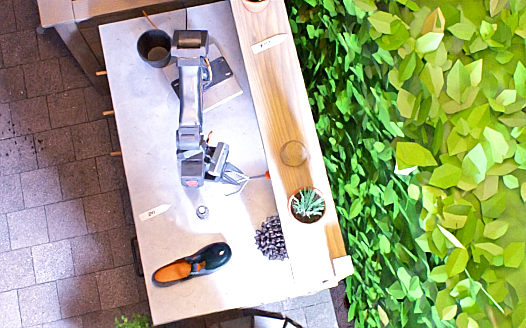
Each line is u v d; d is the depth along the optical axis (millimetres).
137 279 2919
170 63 2227
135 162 2155
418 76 1313
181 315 2055
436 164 1282
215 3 2272
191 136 1788
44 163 3026
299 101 1863
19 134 3054
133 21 2258
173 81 2185
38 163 3026
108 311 2890
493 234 1277
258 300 2065
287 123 1849
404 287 1761
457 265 1255
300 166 1824
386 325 2273
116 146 3043
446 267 1273
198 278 2079
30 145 3044
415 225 1638
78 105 3084
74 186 3005
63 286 2912
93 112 3077
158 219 2117
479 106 1328
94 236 2957
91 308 2892
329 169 2493
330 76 2171
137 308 2893
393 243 1912
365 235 2209
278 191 1809
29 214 2977
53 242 2952
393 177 1651
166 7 2432
